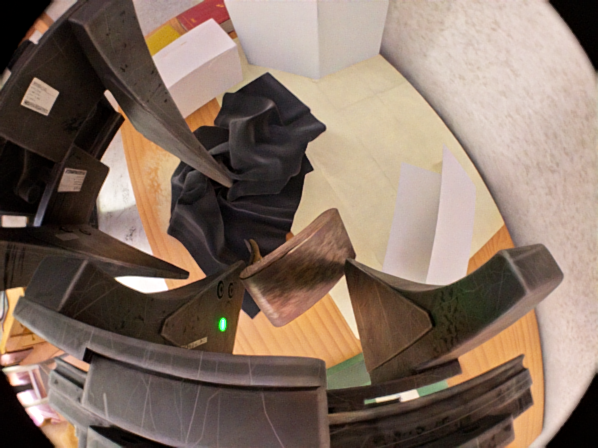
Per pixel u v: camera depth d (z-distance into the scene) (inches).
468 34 5.03
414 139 9.12
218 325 3.45
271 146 8.26
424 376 2.13
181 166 9.14
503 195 8.17
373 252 8.61
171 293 2.55
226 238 9.08
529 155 5.69
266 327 8.52
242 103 9.61
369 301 3.80
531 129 5.01
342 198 9.00
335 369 7.69
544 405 5.96
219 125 9.67
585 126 2.53
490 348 7.44
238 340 8.52
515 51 3.72
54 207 2.51
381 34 8.48
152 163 10.03
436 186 8.71
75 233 2.91
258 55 9.41
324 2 5.50
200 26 8.17
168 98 3.06
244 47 9.03
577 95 2.31
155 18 16.32
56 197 2.49
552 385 5.61
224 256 8.17
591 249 3.53
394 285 2.99
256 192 8.46
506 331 7.45
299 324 8.45
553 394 5.26
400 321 2.62
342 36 7.66
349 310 8.36
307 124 9.41
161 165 9.95
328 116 9.53
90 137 3.49
